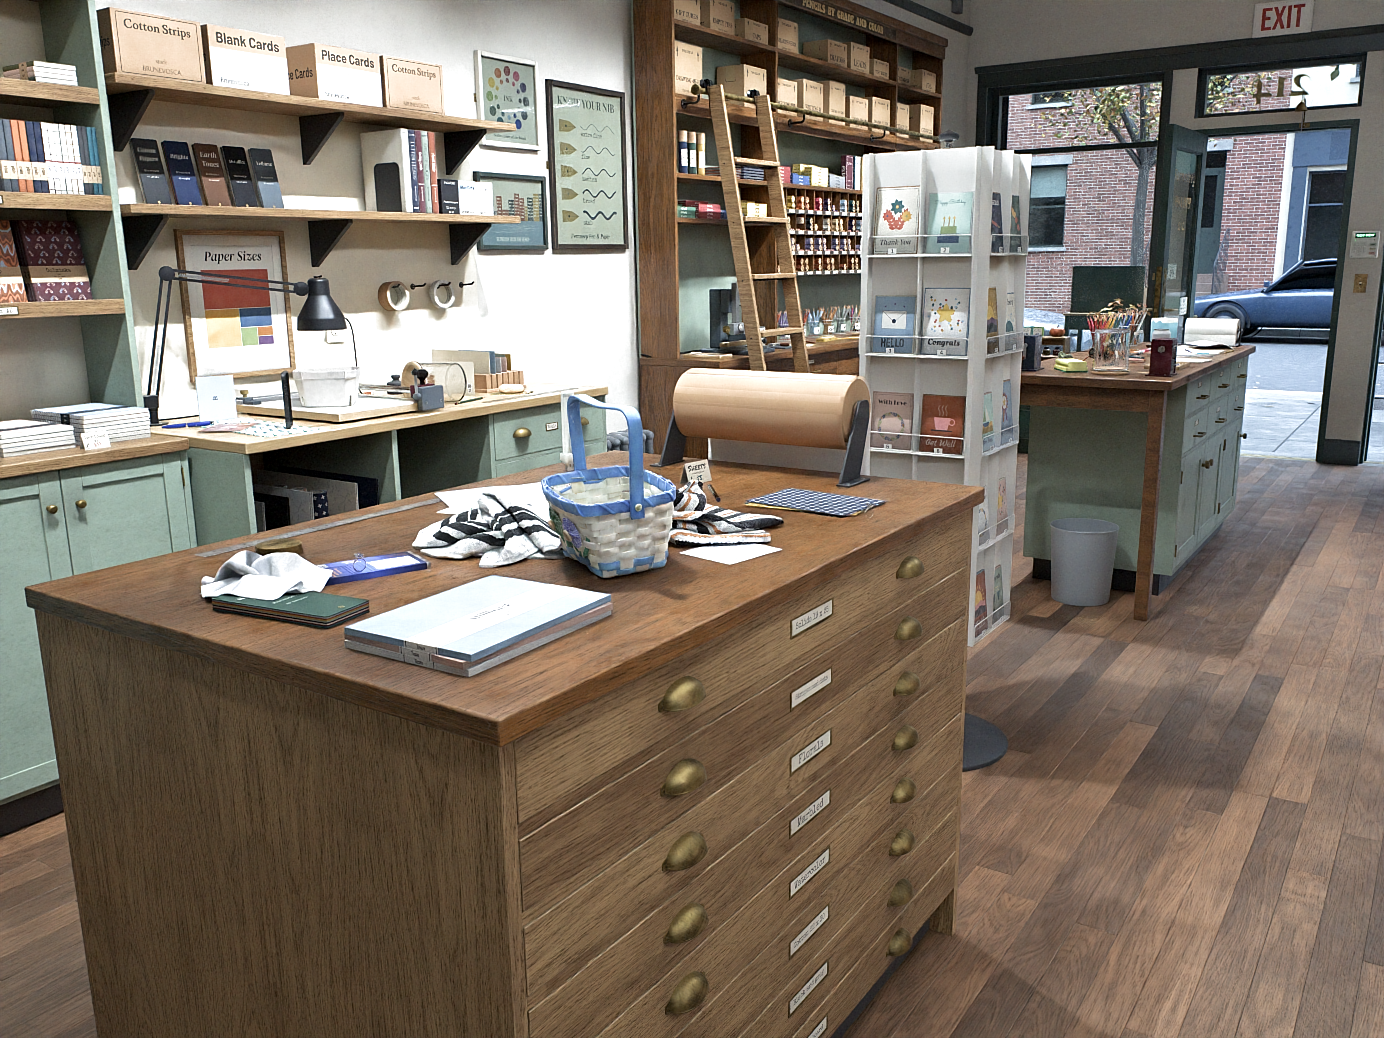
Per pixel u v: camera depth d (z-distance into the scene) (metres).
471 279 4.335
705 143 5.521
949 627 2.094
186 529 3.034
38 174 2.817
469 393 3.862
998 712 3.441
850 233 6.449
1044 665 3.830
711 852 1.463
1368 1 6.821
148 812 1.504
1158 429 4.112
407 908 1.232
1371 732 3.263
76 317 3.130
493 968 1.171
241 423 3.214
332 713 1.240
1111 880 2.510
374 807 1.230
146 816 1.509
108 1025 1.691
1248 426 9.031
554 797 1.180
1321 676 3.698
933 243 2.804
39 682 2.764
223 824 1.406
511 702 1.116
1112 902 2.425
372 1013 1.307
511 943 1.151
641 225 5.143
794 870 1.669
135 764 1.498
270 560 1.514
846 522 1.854
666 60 4.909
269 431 3.070
